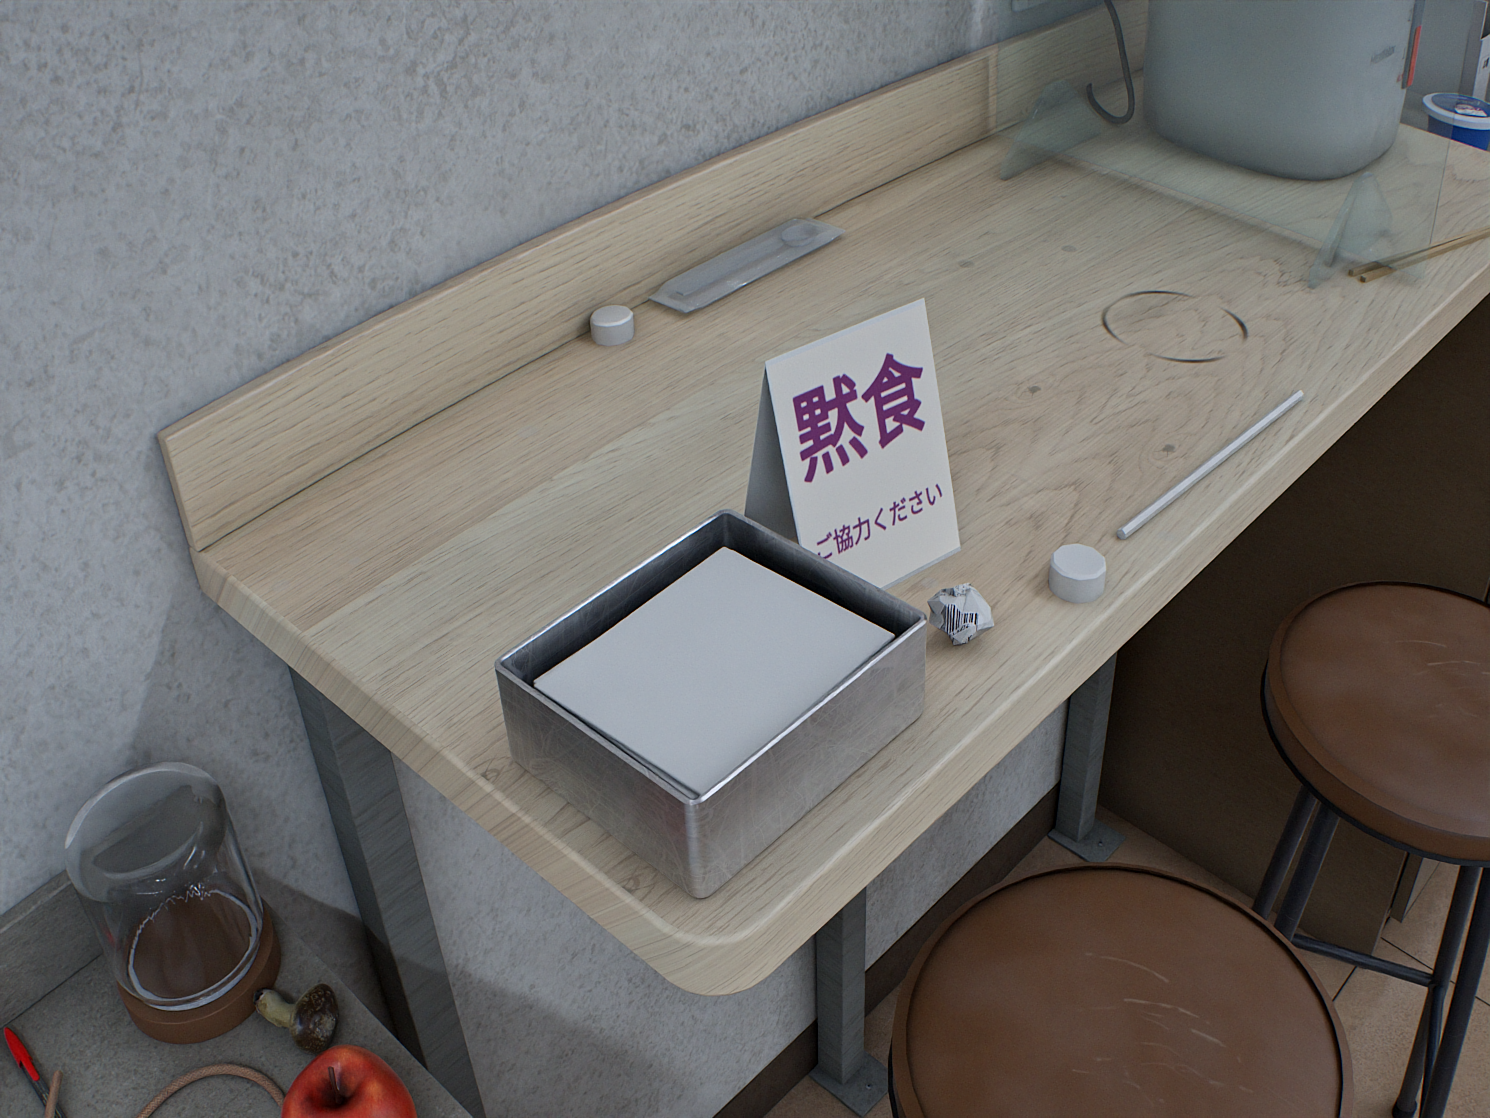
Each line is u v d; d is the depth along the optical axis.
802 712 0.602
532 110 0.853
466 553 0.774
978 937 0.971
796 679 0.617
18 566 0.732
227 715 0.884
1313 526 1.511
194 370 0.763
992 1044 0.909
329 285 0.805
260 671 0.890
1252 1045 0.892
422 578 0.761
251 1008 0.826
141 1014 0.808
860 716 0.617
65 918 0.834
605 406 0.876
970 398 0.857
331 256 0.797
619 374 0.904
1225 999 0.919
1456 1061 1.219
